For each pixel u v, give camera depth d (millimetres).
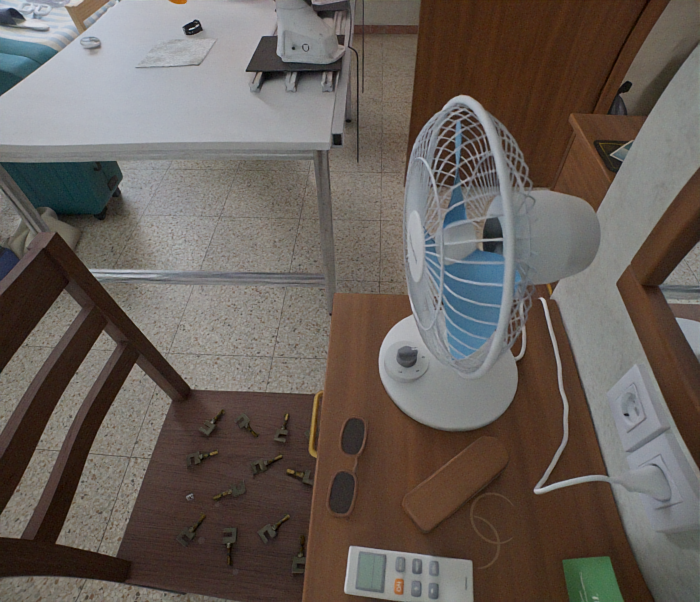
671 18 2014
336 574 509
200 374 1540
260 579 754
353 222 2048
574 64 1689
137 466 1335
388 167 2327
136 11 1794
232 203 2159
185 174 2328
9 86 1566
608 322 596
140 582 753
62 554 623
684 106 461
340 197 2172
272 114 1175
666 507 453
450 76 1752
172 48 1506
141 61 1442
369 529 540
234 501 841
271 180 2275
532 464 586
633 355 533
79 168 1833
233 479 868
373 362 694
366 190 2203
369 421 631
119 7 1825
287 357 1577
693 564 441
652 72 2171
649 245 469
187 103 1232
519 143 1984
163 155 1144
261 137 1101
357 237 1981
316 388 1493
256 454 899
